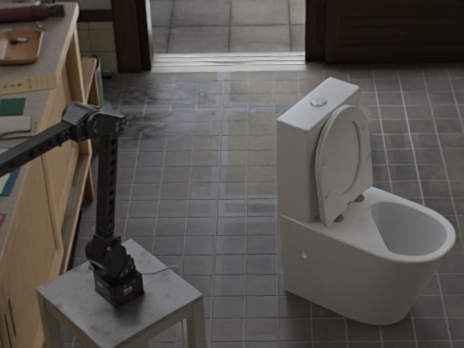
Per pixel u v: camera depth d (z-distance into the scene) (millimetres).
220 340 3784
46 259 3469
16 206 2928
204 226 4297
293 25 5614
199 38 5527
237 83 5164
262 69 5260
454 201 4387
